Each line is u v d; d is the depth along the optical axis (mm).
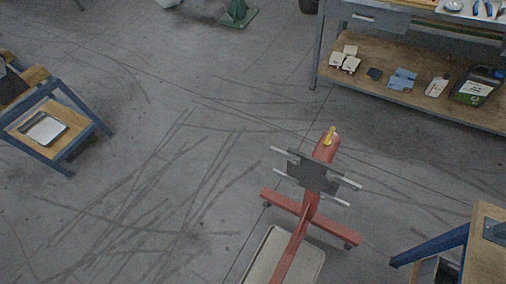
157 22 2997
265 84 2332
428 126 1959
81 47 2863
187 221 1734
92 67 2667
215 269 1563
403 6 1373
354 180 1785
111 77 2561
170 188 1872
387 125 1995
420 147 1873
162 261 1613
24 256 1707
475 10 1280
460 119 1750
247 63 2498
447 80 1717
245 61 2515
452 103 1808
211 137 2077
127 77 2541
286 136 2021
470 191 1678
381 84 1954
